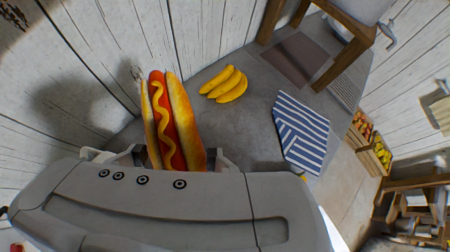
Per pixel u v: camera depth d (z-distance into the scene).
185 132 0.142
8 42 0.065
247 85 0.559
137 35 0.265
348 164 1.308
